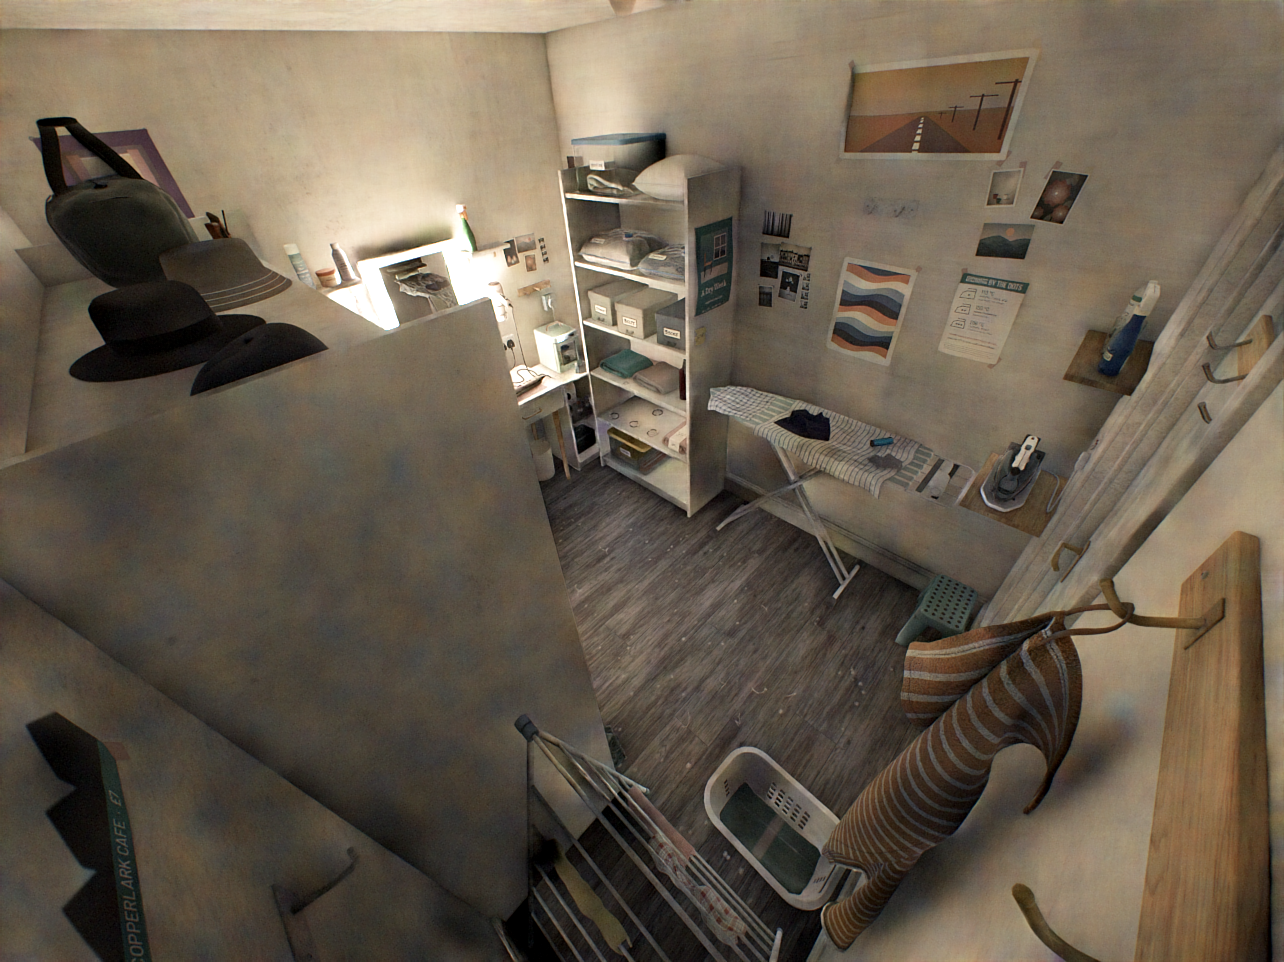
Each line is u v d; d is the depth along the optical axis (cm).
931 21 143.8
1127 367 132.5
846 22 158.1
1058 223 145.9
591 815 174.6
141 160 165.4
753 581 261.2
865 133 169.2
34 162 149.7
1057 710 46.8
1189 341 106.3
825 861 157.7
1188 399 110.2
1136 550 62.6
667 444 289.1
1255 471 42.5
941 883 67.2
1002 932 42.5
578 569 275.2
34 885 27.8
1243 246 94.5
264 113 183.4
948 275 173.7
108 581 48.0
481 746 107.1
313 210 206.6
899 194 172.0
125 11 131.3
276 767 70.8
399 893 87.1
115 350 81.5
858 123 169.2
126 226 105.3
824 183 187.8
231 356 57.5
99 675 47.0
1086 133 132.9
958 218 163.3
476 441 74.0
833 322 213.0
